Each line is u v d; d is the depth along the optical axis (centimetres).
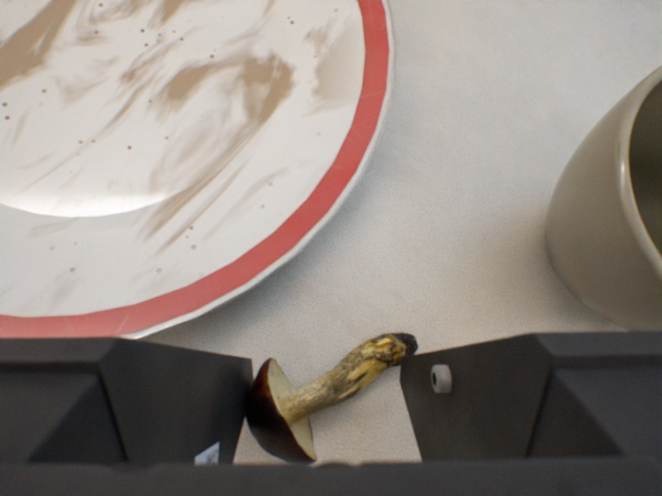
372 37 16.0
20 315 12.6
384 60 15.6
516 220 16.5
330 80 15.9
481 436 6.4
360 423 14.1
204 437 8.1
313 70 16.1
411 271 15.6
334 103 15.5
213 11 17.2
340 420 14.1
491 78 18.1
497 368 5.8
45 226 14.2
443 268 15.7
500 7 19.1
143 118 15.8
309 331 14.7
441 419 8.7
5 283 13.0
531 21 19.0
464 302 15.5
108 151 15.3
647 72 18.9
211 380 8.6
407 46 18.1
